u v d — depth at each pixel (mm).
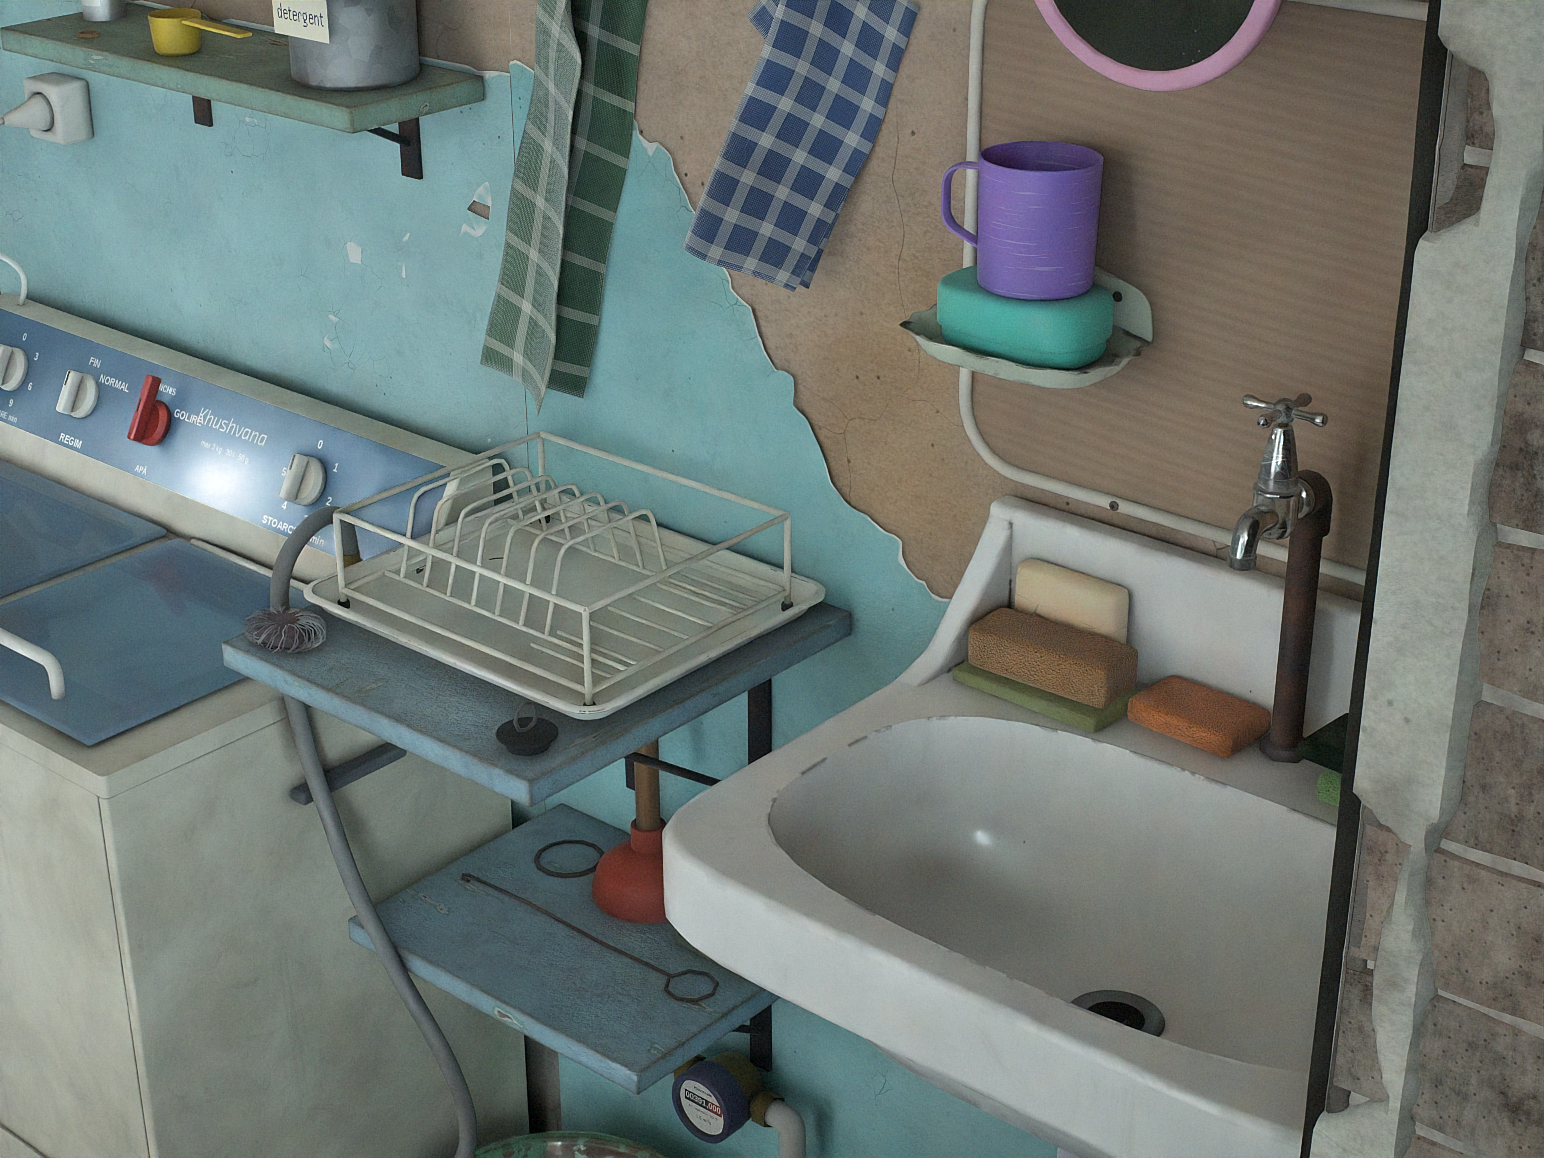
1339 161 1537
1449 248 919
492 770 1728
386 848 2190
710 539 2043
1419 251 928
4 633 2043
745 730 2095
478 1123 2403
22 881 2065
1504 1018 1028
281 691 1875
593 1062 1937
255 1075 2138
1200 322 1645
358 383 2291
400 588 1994
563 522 2020
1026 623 1740
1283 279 1592
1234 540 1519
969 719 1708
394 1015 2261
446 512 2133
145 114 2375
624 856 2118
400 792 2184
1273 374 1621
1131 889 1679
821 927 1464
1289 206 1571
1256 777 1628
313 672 1860
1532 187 892
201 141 2330
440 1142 2365
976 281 1664
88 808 1944
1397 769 1011
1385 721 1008
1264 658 1677
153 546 2325
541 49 1931
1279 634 1663
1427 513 962
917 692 1742
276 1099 2168
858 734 1685
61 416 2461
